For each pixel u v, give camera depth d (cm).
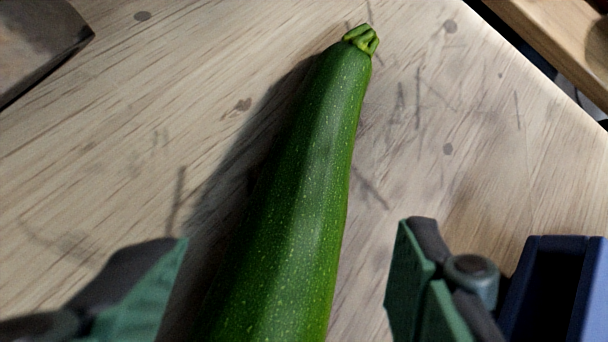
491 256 25.1
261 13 24.3
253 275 15.9
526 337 20.9
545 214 28.4
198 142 20.2
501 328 21.0
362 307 20.7
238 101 21.7
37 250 16.6
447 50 30.0
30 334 7.2
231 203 19.8
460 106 28.5
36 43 14.8
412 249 11.4
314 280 16.6
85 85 19.2
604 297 18.3
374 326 20.6
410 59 28.0
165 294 10.3
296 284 16.1
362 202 22.6
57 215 17.2
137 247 10.1
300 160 18.6
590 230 29.8
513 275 23.2
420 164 25.1
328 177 18.8
